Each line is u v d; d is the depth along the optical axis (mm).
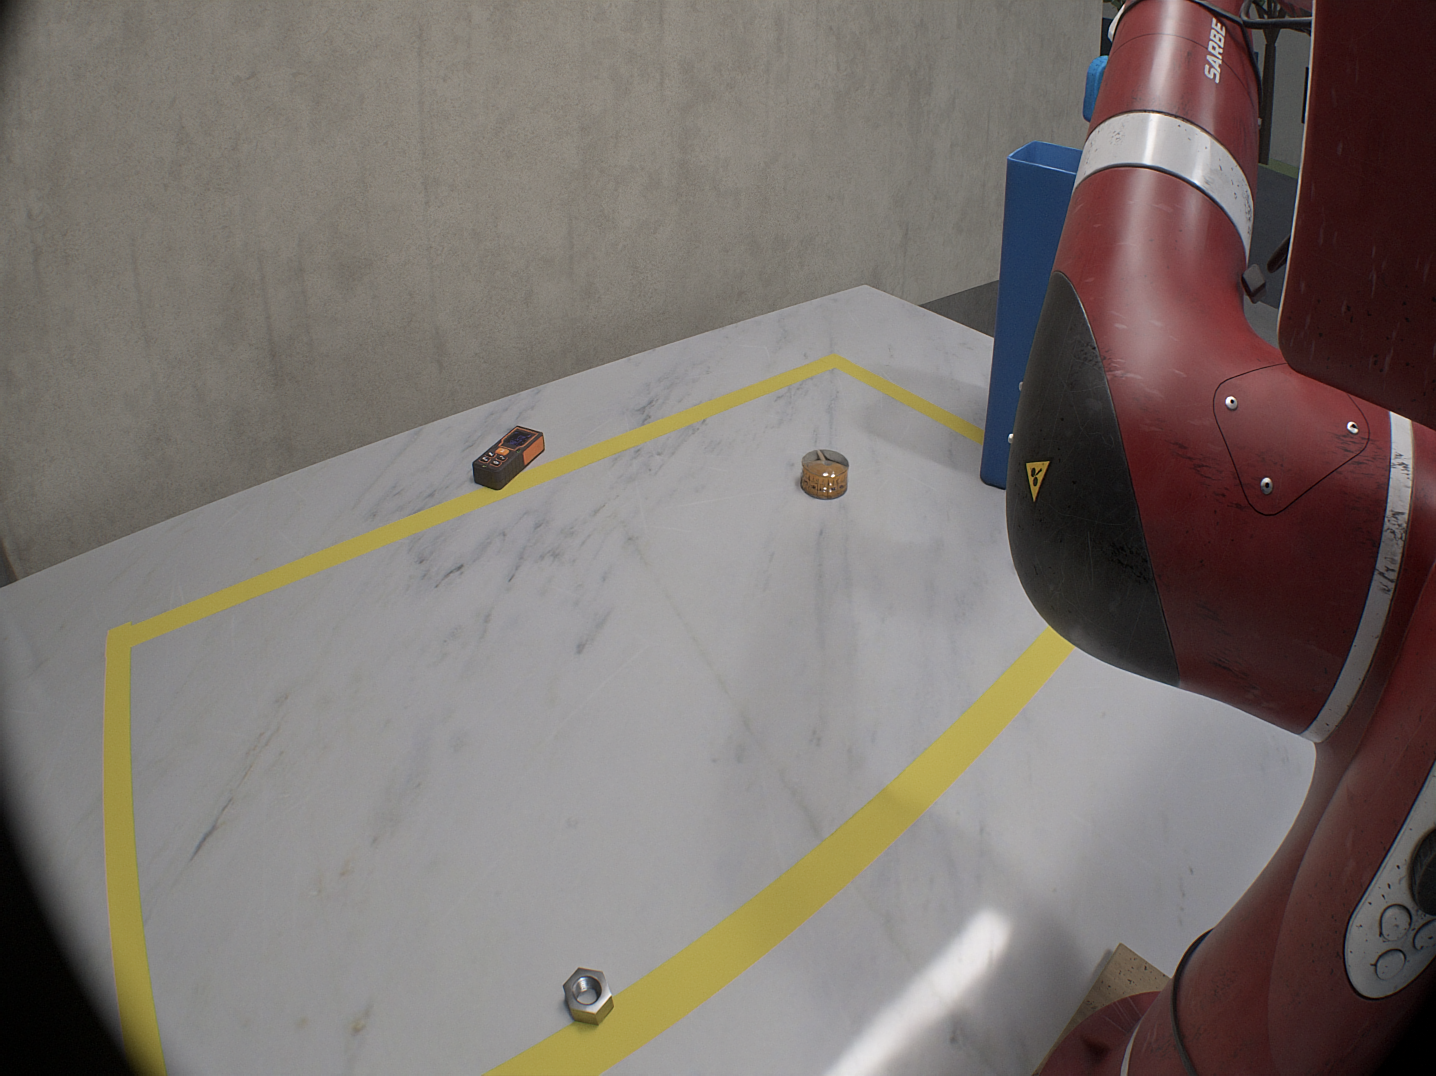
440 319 1299
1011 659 717
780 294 1846
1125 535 264
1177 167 306
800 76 1691
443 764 580
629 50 1394
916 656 725
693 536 888
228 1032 323
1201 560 244
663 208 1557
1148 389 269
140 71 796
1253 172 321
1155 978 399
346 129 1081
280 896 433
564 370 1509
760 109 1645
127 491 941
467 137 1235
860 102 1840
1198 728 613
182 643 635
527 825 540
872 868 523
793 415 1155
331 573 777
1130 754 598
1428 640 165
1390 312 177
